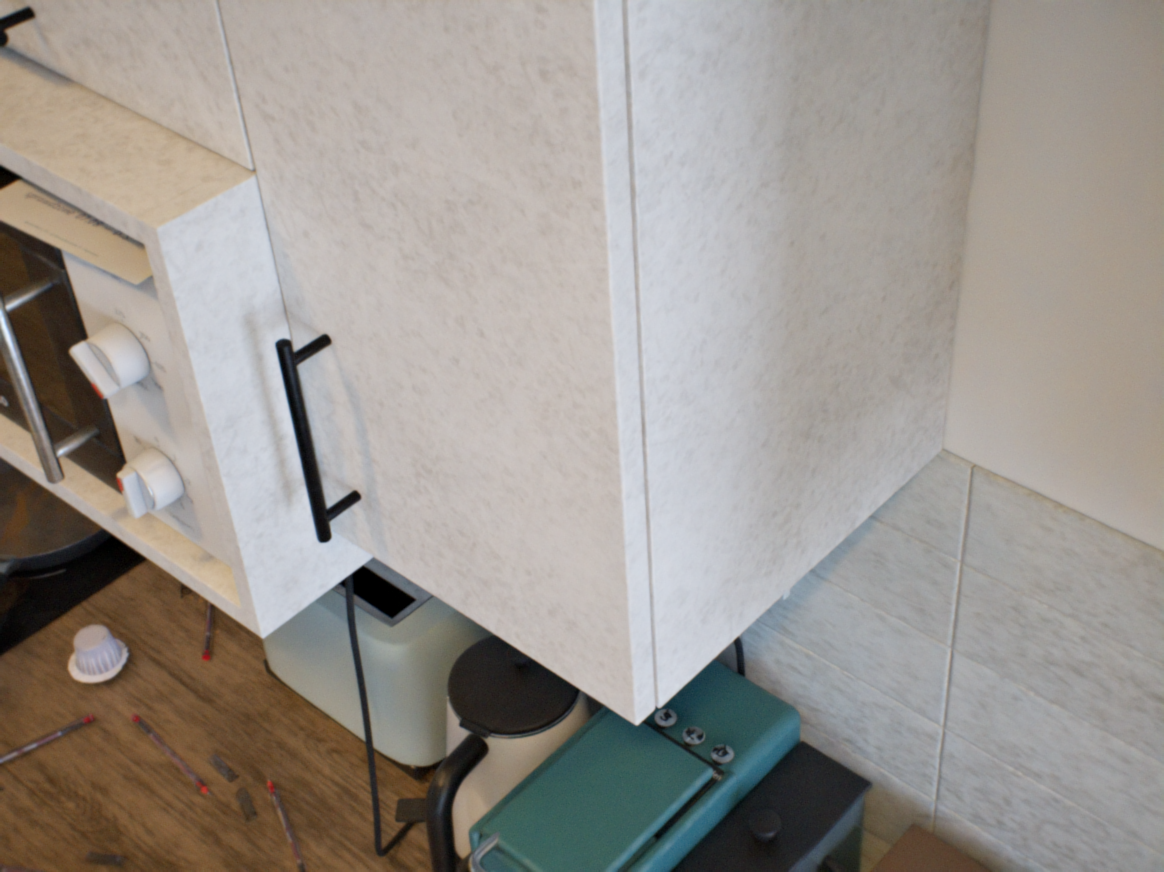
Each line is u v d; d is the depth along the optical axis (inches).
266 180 40.08
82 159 41.20
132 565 78.20
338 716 69.18
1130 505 45.27
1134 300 41.81
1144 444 43.90
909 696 55.35
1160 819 50.45
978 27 40.19
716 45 32.73
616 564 38.51
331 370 42.74
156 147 41.48
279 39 36.71
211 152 41.21
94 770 69.71
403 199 36.69
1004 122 41.65
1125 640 47.58
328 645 66.40
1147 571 45.71
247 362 42.58
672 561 39.61
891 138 39.26
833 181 38.09
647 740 56.64
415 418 41.18
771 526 42.68
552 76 31.39
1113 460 44.85
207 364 41.62
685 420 37.48
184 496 47.05
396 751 67.42
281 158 39.13
